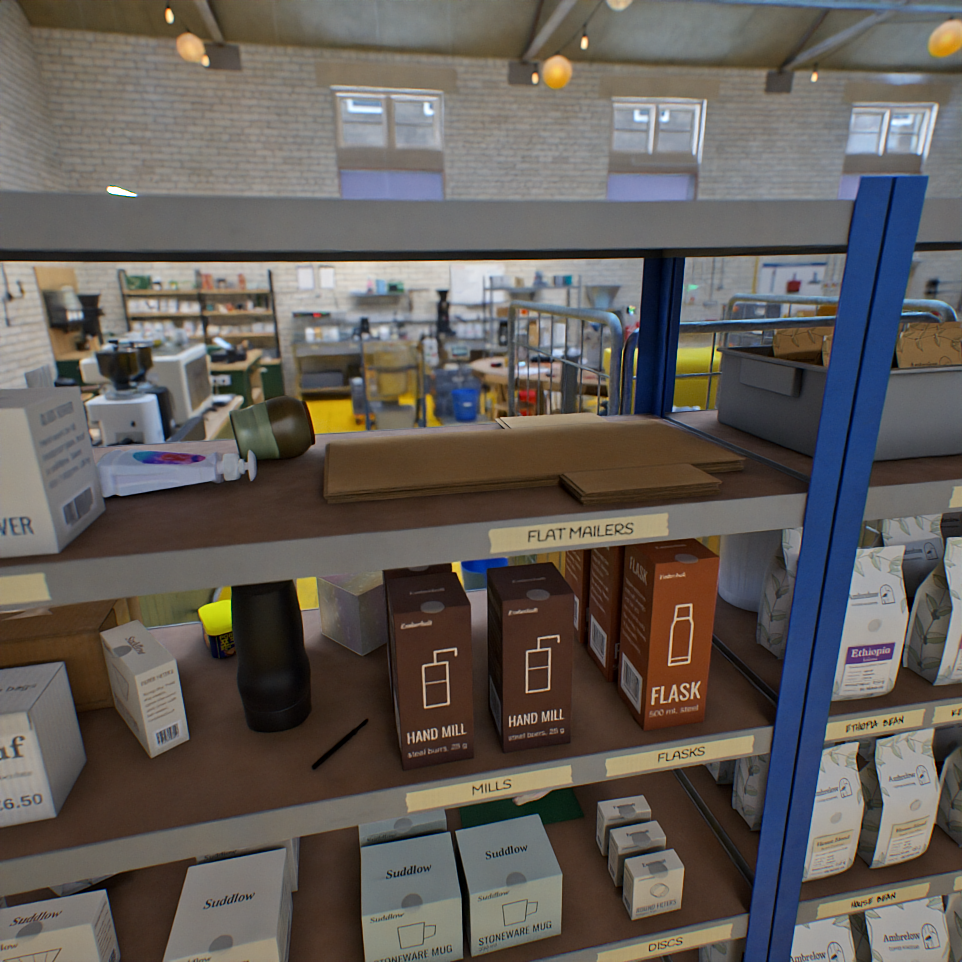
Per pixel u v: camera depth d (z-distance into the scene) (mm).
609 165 10218
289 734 809
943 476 768
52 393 619
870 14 9519
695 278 11019
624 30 9209
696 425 1041
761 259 11165
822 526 729
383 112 9398
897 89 10774
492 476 746
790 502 715
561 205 569
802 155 10772
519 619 718
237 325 9735
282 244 532
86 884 933
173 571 594
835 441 698
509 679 740
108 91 8588
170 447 955
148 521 665
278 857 880
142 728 772
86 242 503
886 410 804
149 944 882
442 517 663
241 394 7105
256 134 9060
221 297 9577
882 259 645
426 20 8687
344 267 9802
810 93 10498
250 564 607
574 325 10821
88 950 803
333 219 534
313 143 9234
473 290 10288
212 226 517
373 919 803
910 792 942
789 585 908
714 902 923
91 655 840
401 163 9588
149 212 506
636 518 679
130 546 604
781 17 9351
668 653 776
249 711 804
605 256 1031
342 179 9705
